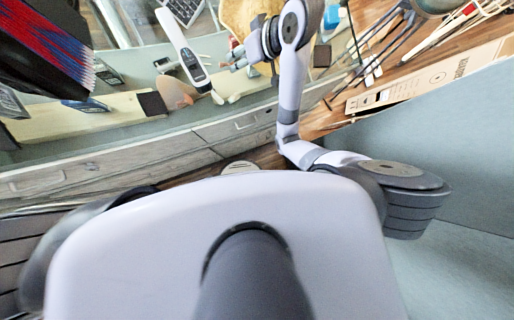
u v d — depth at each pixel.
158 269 0.107
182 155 0.772
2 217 0.153
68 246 0.106
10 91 0.436
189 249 0.110
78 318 0.102
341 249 0.123
